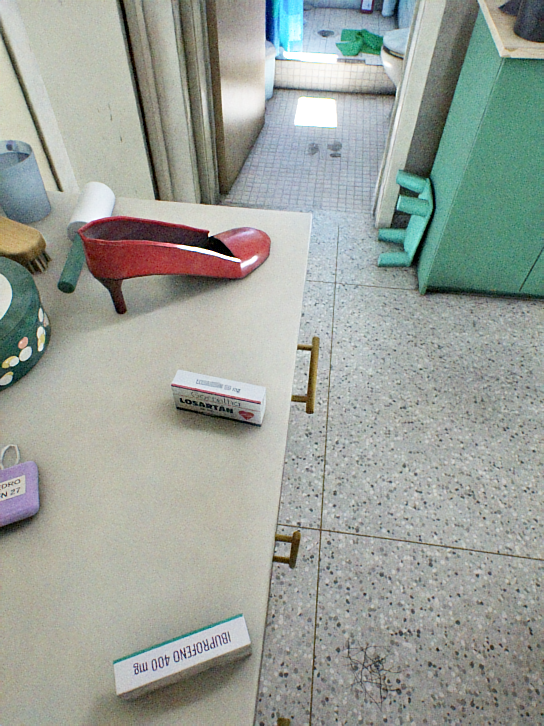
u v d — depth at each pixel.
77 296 0.664
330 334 1.786
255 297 0.667
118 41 1.606
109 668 0.396
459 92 1.664
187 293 0.670
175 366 0.590
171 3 1.545
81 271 0.696
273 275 0.696
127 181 1.993
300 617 1.200
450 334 1.792
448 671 1.135
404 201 1.786
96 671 0.395
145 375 0.581
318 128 2.766
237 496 0.487
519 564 1.285
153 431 0.533
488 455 1.483
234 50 2.043
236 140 2.307
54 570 0.442
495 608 1.219
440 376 1.669
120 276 0.578
